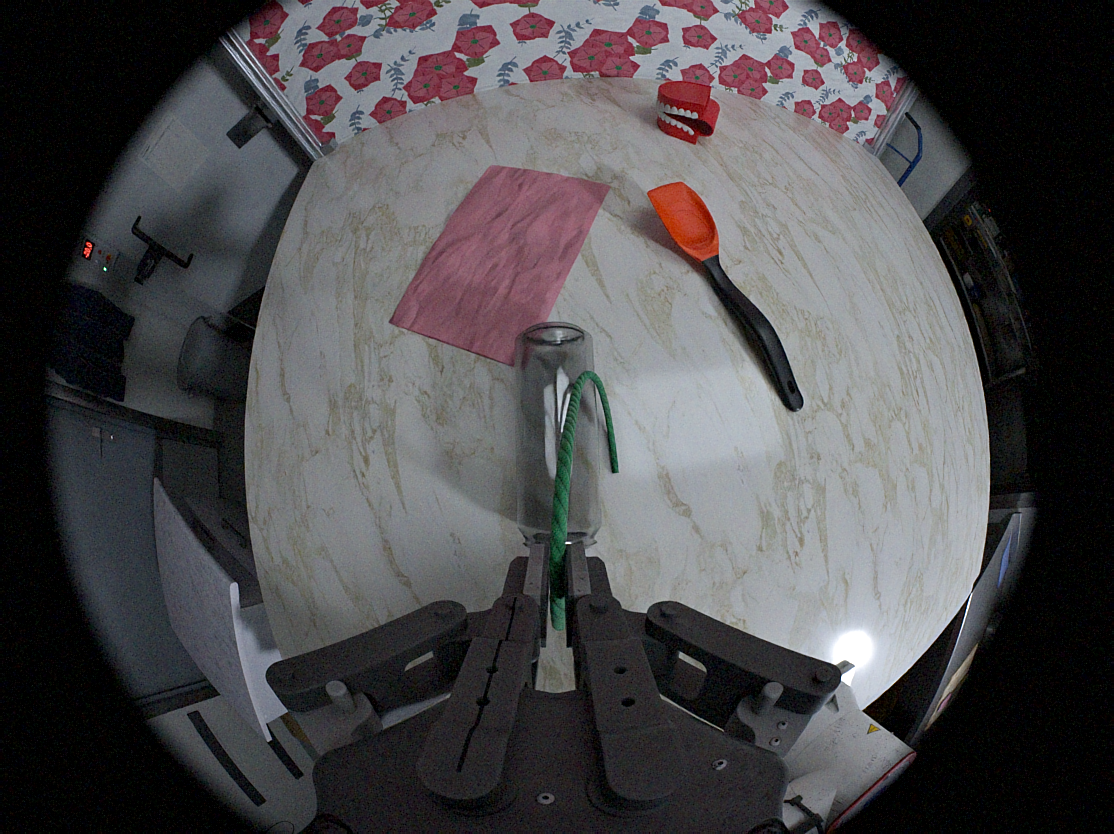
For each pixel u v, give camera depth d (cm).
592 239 34.4
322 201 42.0
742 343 30.8
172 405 101.1
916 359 27.1
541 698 5.3
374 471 32.9
